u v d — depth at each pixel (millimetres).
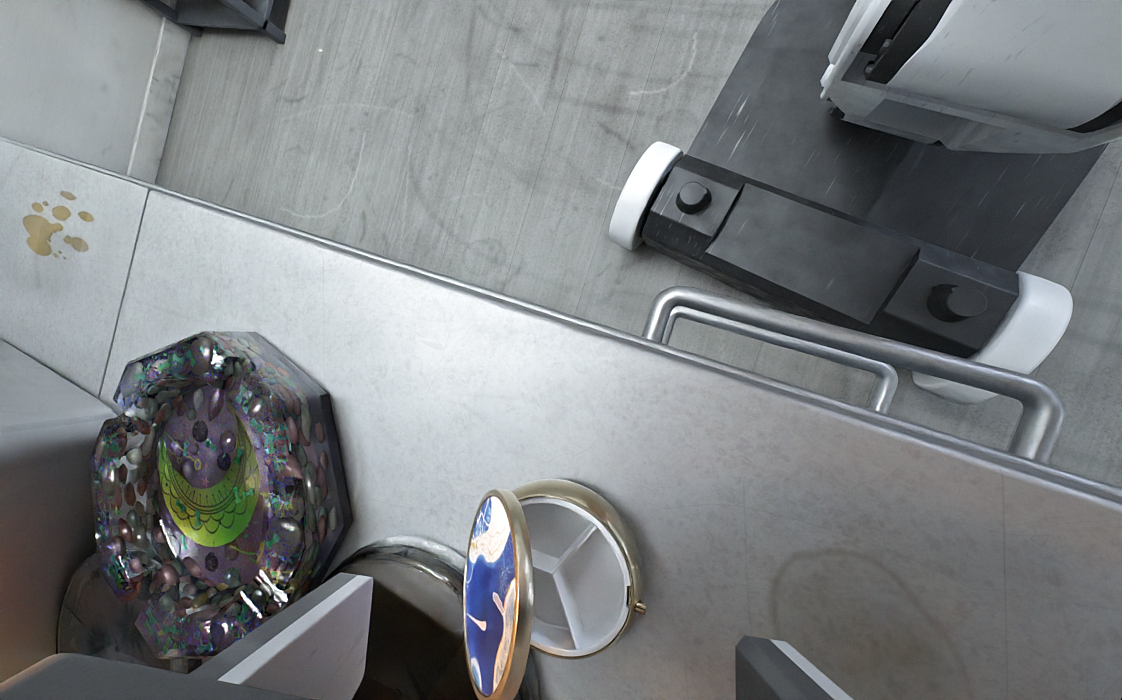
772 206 703
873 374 793
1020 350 580
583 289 1007
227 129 1511
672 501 133
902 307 617
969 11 270
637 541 137
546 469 149
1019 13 259
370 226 1249
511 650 98
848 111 459
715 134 761
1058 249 712
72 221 273
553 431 149
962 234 629
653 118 965
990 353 594
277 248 203
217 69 1549
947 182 639
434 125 1184
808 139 707
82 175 271
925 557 110
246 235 212
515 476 153
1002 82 288
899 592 112
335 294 188
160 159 1644
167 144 1639
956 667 107
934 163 645
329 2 1357
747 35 901
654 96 967
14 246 300
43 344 279
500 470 155
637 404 139
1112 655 97
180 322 228
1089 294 697
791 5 726
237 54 1511
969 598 107
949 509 109
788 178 715
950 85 307
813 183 701
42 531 216
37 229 288
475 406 160
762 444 125
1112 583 98
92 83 1429
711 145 763
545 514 143
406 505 169
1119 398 679
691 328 915
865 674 114
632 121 982
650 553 135
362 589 92
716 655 127
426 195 1182
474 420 160
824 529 118
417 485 168
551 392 150
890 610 112
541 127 1066
